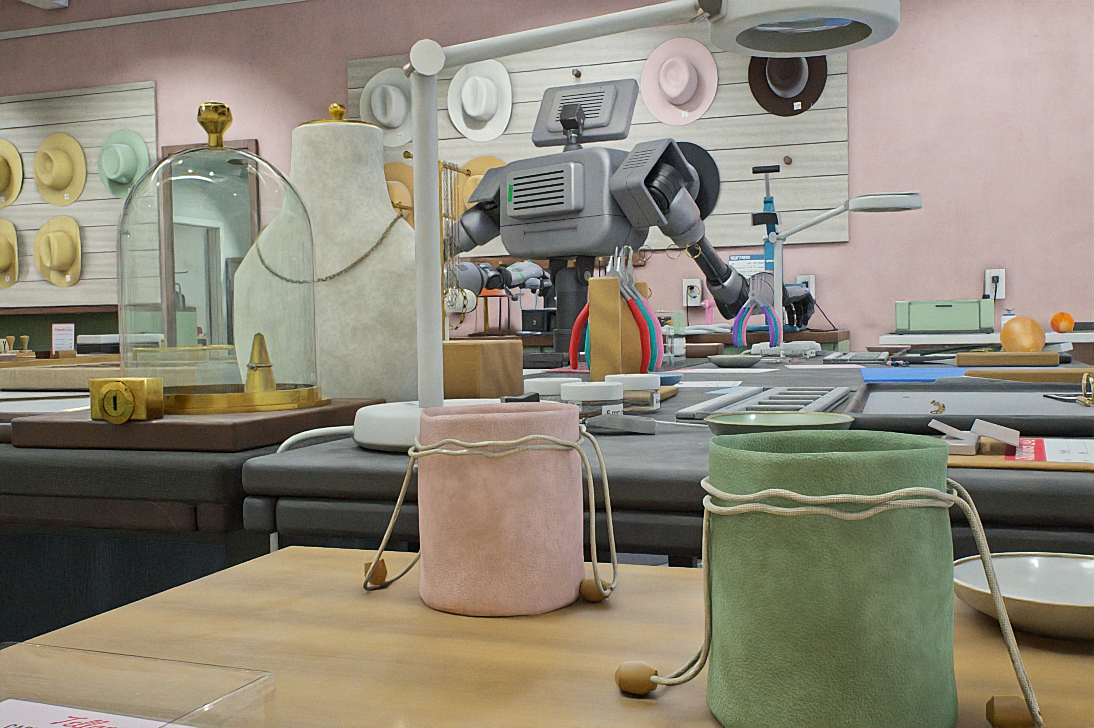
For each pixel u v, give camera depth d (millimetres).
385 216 940
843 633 290
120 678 370
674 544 564
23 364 2960
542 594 441
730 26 746
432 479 449
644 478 568
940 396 981
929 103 4660
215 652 397
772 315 1873
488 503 436
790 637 294
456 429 442
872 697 290
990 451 592
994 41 4569
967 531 518
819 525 292
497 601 435
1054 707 326
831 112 4771
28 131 6191
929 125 4663
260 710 336
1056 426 682
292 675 369
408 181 5431
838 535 291
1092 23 4449
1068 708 325
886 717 290
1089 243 4482
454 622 430
